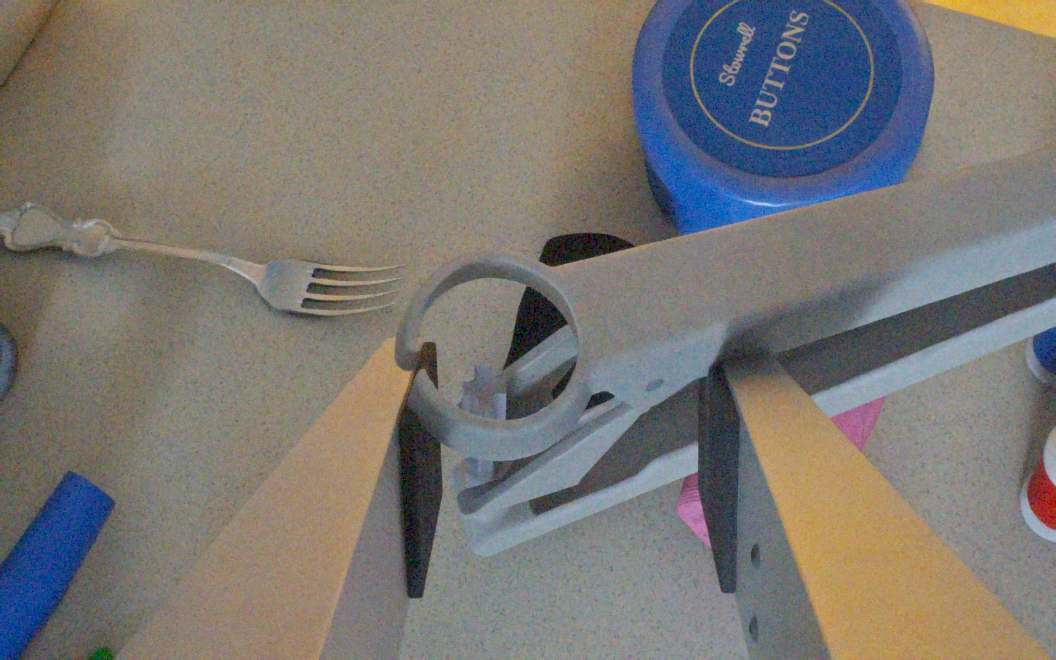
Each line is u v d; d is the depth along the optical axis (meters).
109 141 0.627
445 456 0.539
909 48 0.537
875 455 0.522
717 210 0.527
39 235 0.603
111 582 0.529
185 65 0.643
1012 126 0.582
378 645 0.148
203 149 0.619
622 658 0.496
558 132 0.604
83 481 0.511
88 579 0.531
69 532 0.504
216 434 0.554
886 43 0.540
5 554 0.539
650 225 0.578
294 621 0.119
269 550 0.133
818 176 0.515
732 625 0.498
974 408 0.526
